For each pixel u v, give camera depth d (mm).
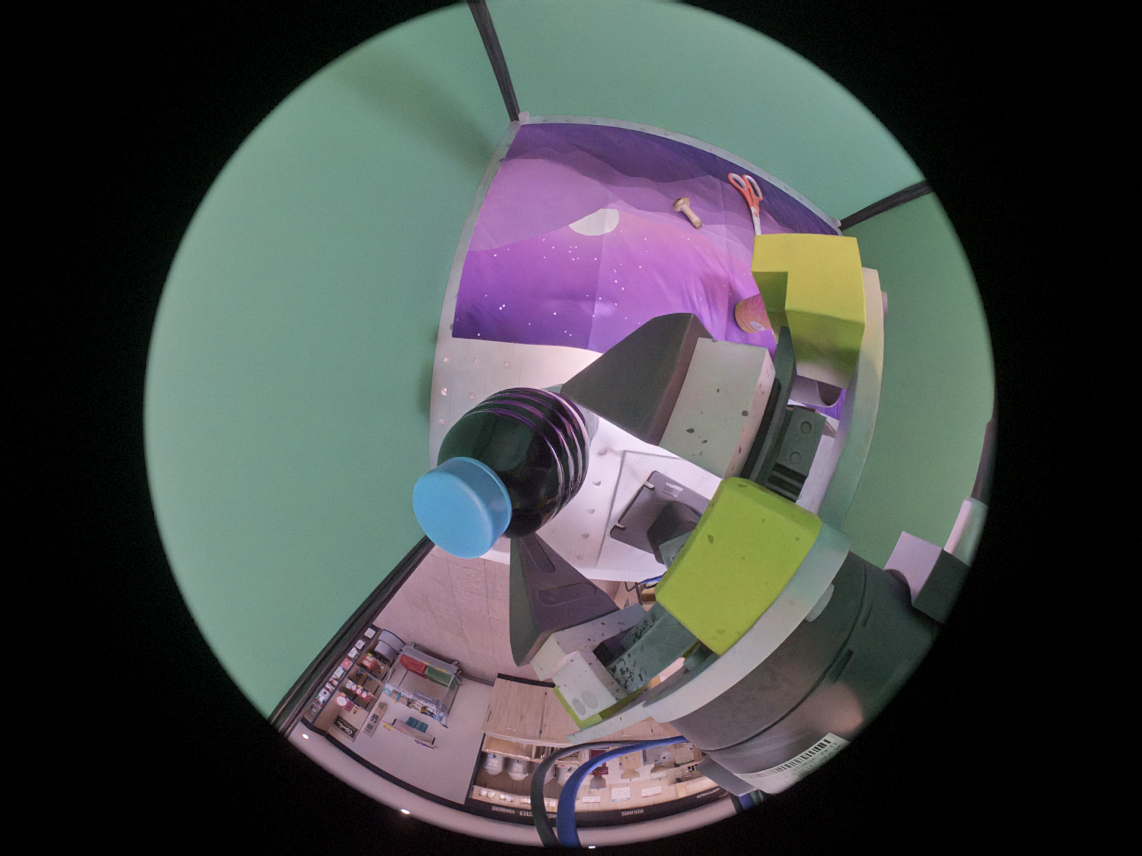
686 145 240
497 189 284
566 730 1109
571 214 291
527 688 1651
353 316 164
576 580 76
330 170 55
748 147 190
